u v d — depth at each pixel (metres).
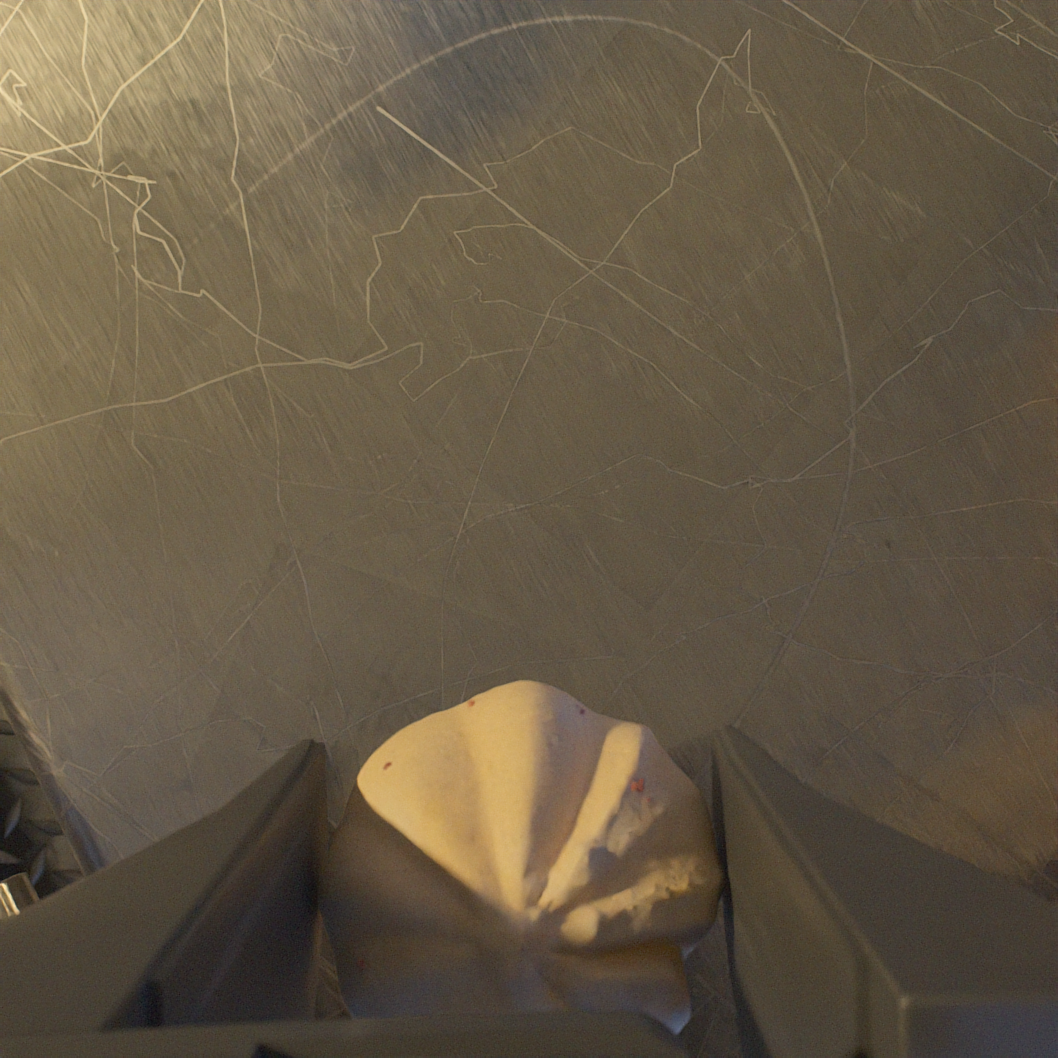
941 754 0.211
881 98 0.226
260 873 0.159
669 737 0.209
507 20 0.225
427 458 0.214
